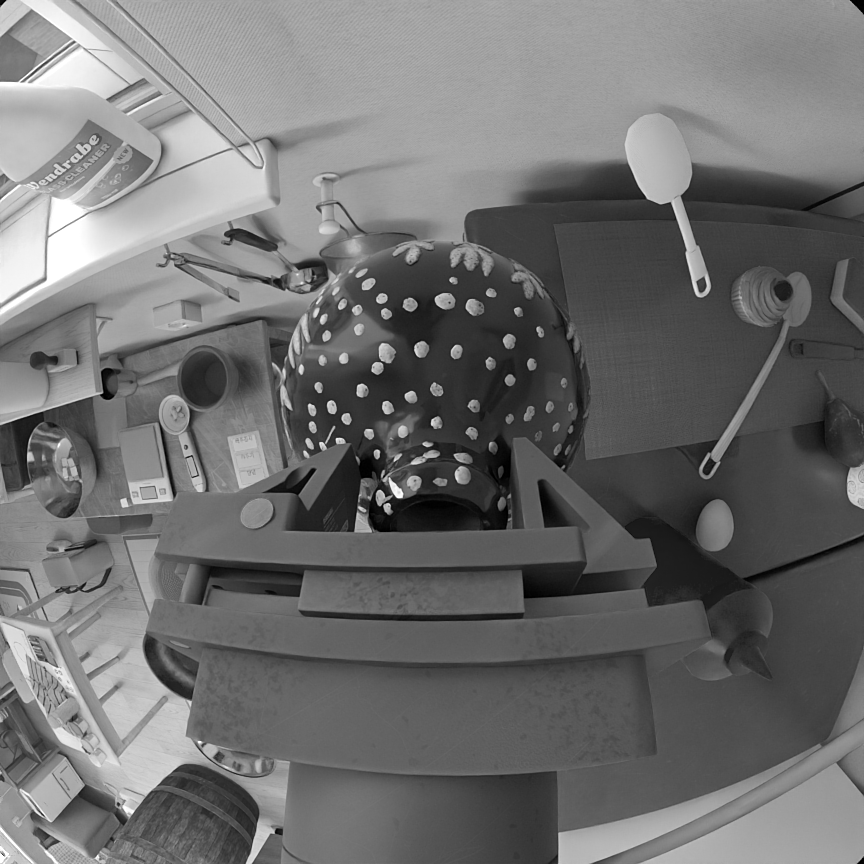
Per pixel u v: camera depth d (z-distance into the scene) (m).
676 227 0.379
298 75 0.218
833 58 0.138
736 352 0.390
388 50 0.208
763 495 0.409
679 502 0.418
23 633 1.121
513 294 0.134
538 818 0.054
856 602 0.414
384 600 0.072
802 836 0.330
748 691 0.442
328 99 0.253
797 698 0.439
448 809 0.051
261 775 1.518
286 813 0.059
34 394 0.529
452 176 0.419
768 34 0.146
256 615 0.068
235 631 0.066
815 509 0.405
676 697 0.448
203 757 1.725
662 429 0.407
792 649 0.430
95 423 1.012
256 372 0.962
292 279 0.630
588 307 0.398
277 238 0.516
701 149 0.343
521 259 0.399
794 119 0.242
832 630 0.422
